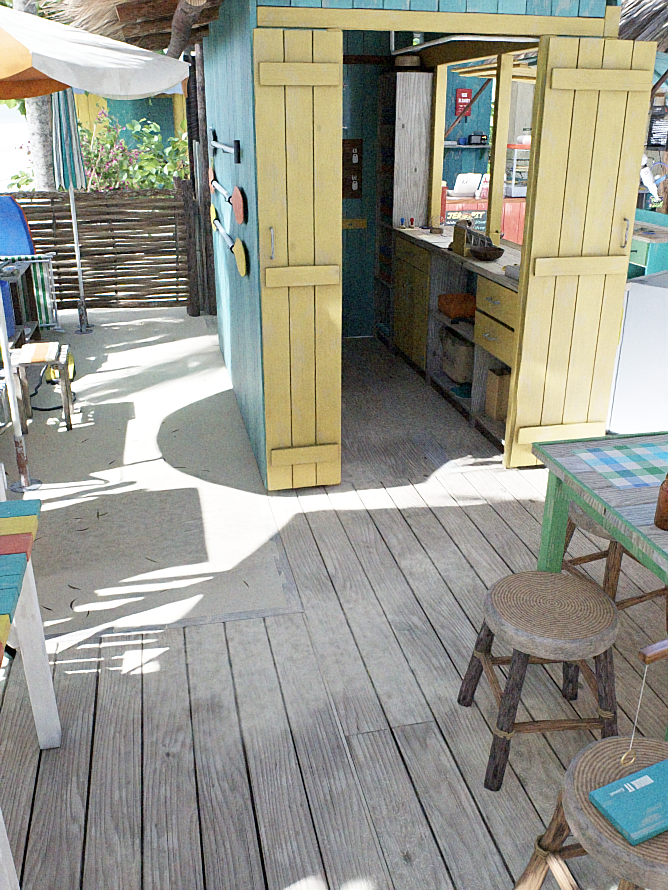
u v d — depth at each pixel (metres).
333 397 3.569
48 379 5.225
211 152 4.950
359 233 5.994
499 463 4.031
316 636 2.688
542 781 2.092
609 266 3.590
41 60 2.407
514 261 4.258
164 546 3.250
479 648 2.252
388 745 2.217
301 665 2.544
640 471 2.161
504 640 1.991
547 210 3.454
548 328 3.670
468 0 3.101
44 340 6.252
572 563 2.792
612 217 3.529
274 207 3.192
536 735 2.250
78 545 3.256
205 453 4.159
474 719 2.314
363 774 2.117
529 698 2.397
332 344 3.473
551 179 3.405
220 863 1.859
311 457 3.634
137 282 6.820
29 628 2.034
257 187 3.158
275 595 2.919
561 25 3.211
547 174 3.393
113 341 6.228
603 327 3.723
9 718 2.309
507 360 3.879
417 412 4.724
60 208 6.439
